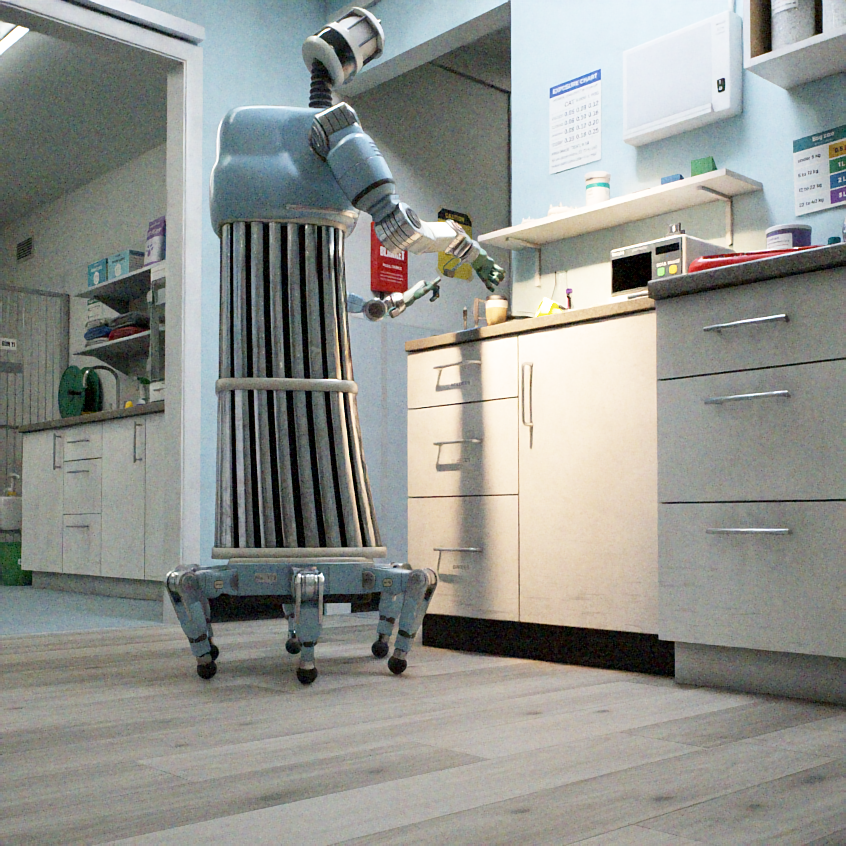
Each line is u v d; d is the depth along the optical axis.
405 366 4.602
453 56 4.850
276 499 2.624
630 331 2.605
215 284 3.980
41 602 4.956
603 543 2.650
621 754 1.709
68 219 7.087
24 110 5.663
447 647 3.138
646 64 3.099
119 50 3.818
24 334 7.580
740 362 2.290
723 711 2.092
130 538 5.113
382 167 2.513
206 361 3.946
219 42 4.021
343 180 2.517
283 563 2.572
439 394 3.101
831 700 2.191
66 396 6.724
